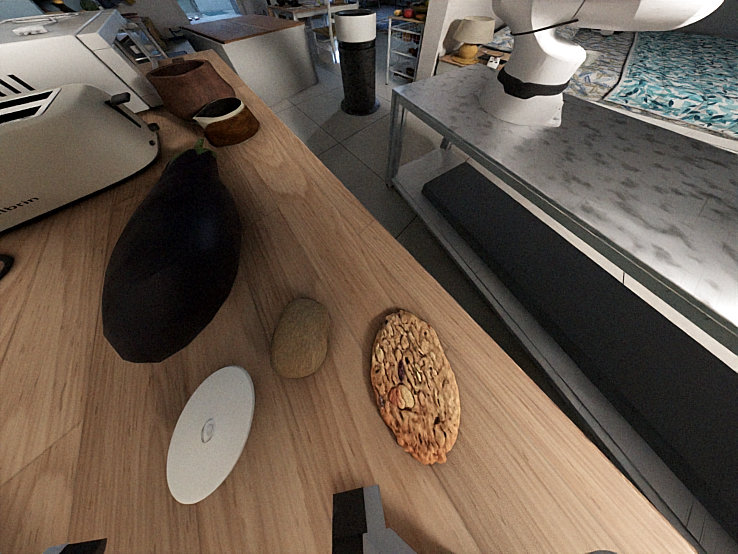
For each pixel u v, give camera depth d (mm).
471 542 125
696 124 981
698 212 299
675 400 416
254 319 208
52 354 193
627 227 285
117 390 175
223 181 348
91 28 442
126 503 137
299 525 130
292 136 437
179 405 168
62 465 149
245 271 242
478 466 144
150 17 3369
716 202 310
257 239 271
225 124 382
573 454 146
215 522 132
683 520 361
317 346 176
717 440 380
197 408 147
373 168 1156
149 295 156
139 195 330
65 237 280
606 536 125
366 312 210
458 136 455
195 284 165
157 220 205
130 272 168
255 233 277
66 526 132
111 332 147
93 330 205
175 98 411
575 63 375
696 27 2798
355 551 55
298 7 2498
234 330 202
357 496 64
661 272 243
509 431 154
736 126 903
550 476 140
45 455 152
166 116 514
